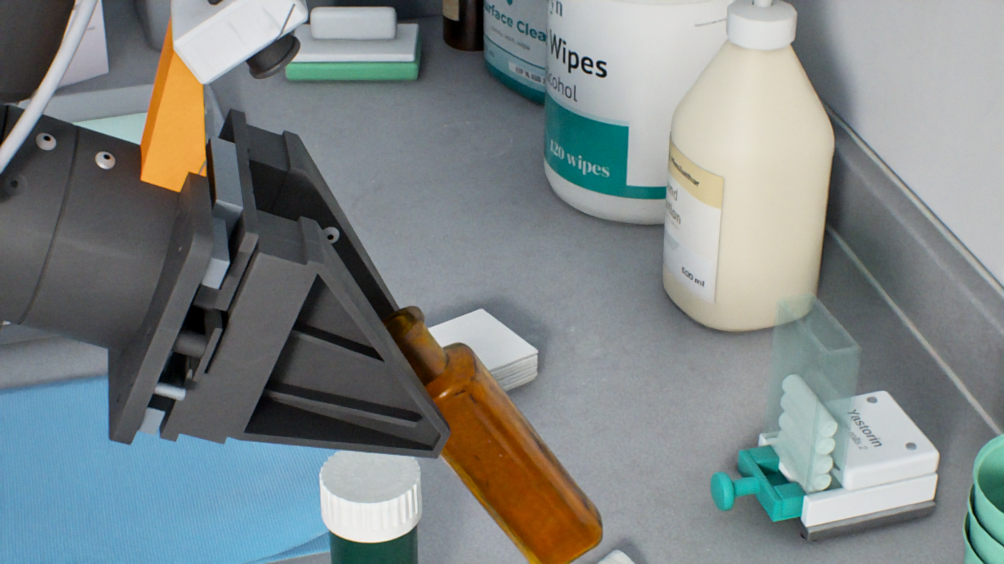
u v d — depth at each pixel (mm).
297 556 729
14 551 722
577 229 984
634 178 968
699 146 847
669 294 913
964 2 833
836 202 973
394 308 555
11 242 462
